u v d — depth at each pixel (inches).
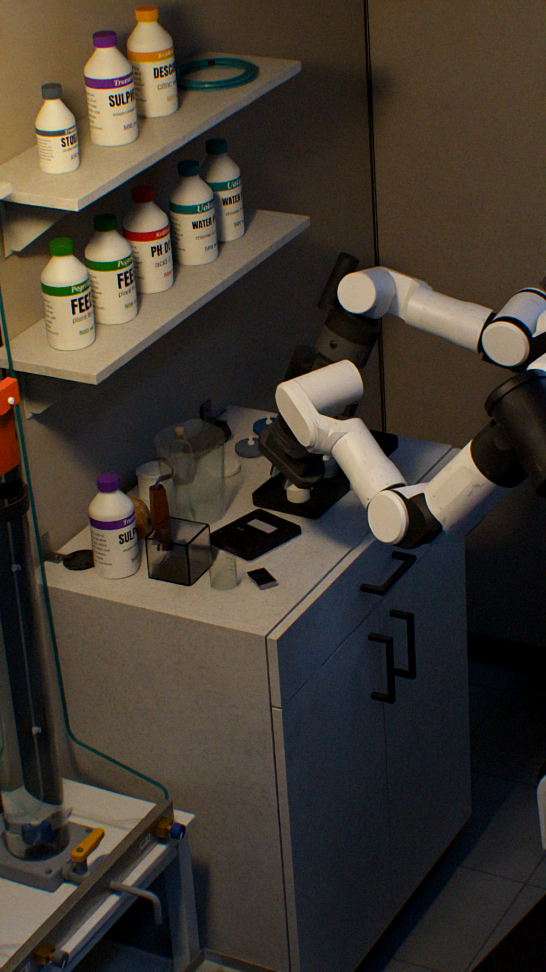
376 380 189.16
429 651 159.13
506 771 182.74
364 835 154.51
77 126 141.39
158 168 152.24
